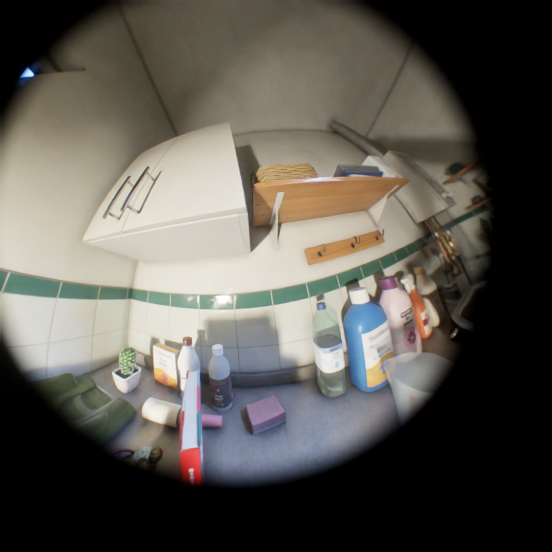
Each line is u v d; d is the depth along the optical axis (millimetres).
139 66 358
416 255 250
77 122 176
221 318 346
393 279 189
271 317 325
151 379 186
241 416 103
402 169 351
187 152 340
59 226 174
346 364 168
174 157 342
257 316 334
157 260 496
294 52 404
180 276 454
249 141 1013
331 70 457
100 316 241
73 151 196
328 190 308
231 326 328
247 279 413
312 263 376
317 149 812
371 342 124
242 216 199
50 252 138
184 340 246
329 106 774
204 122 996
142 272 485
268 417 86
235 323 332
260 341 288
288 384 182
